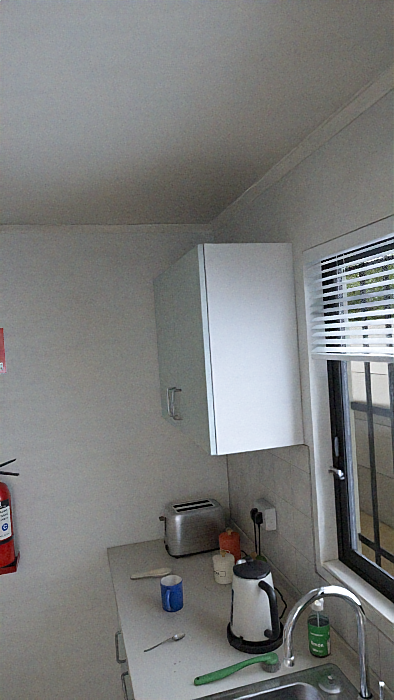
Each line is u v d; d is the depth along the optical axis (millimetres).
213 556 1877
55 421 2167
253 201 1840
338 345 1455
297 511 1635
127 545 2232
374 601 1278
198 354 1545
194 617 1622
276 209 1649
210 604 1695
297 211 1504
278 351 1539
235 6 797
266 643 1427
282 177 1588
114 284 2232
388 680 1196
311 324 1502
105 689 2232
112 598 2238
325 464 1518
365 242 1177
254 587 1436
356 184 1197
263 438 1527
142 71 971
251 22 841
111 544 2235
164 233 2292
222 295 1488
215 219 2211
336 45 925
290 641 1059
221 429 1490
